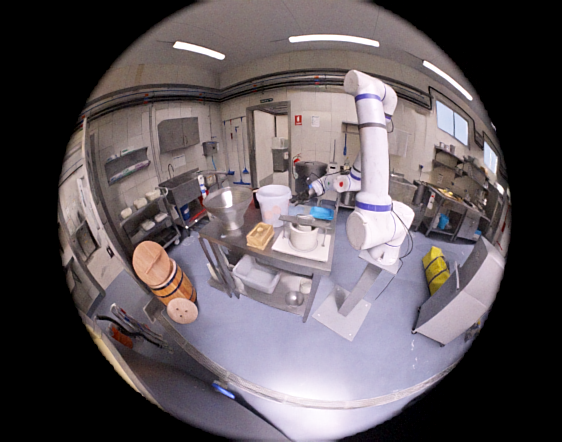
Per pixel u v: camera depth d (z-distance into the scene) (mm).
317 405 307
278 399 418
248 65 1904
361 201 477
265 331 965
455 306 284
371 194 451
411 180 2025
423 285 1050
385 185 425
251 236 671
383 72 1194
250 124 2737
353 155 2326
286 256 631
